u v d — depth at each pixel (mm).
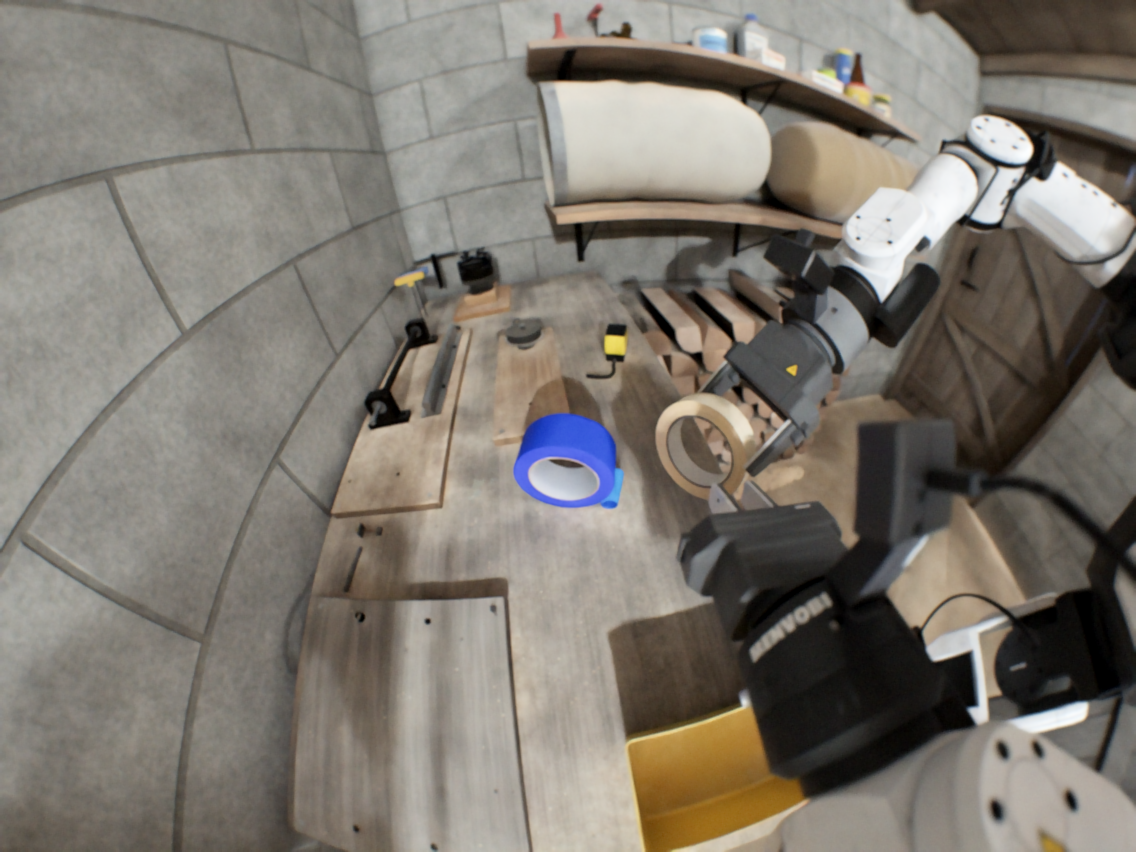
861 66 334
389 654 271
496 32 427
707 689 236
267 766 143
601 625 302
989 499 776
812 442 1342
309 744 183
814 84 371
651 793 171
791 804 104
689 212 581
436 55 451
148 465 139
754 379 262
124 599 87
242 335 272
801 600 107
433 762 191
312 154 346
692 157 516
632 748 206
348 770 172
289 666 249
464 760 195
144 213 99
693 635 279
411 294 882
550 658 282
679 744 201
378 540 395
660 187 604
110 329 94
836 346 209
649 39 457
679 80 552
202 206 168
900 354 1384
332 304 482
